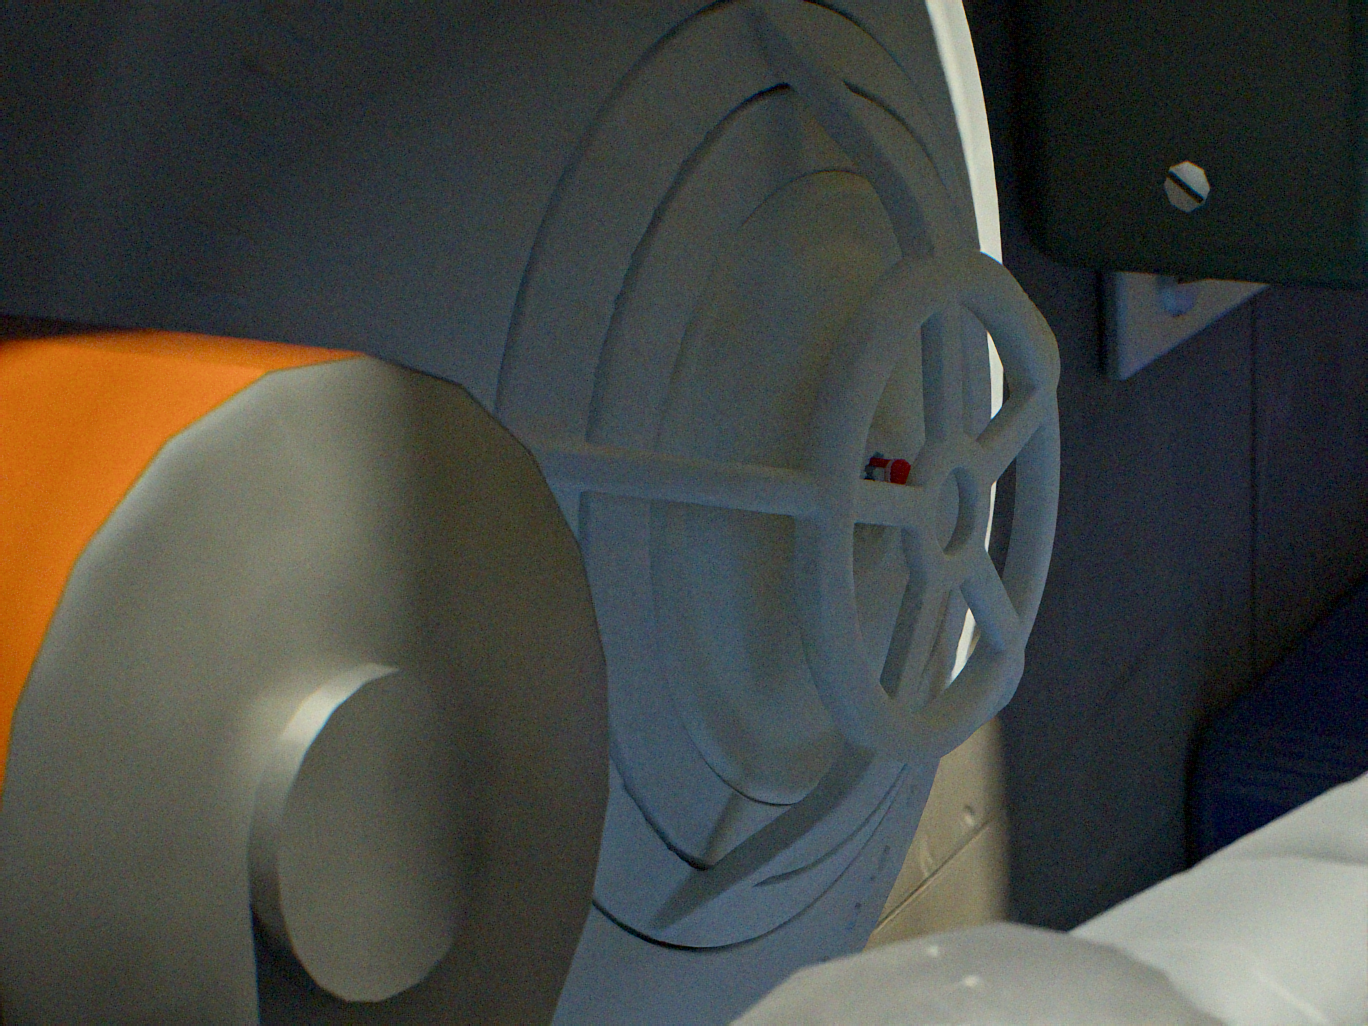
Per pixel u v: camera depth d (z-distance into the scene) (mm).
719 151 164
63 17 138
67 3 138
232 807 95
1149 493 310
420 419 100
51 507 89
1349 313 358
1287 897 73
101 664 88
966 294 172
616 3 160
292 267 146
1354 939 72
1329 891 72
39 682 87
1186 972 71
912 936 276
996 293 176
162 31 141
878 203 179
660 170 160
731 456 168
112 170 140
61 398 94
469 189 152
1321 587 367
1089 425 293
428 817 103
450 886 104
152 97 141
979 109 221
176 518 90
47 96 137
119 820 90
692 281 163
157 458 90
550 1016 115
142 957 92
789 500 160
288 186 146
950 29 214
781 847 175
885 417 183
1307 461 354
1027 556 189
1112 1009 68
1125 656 312
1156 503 313
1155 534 314
